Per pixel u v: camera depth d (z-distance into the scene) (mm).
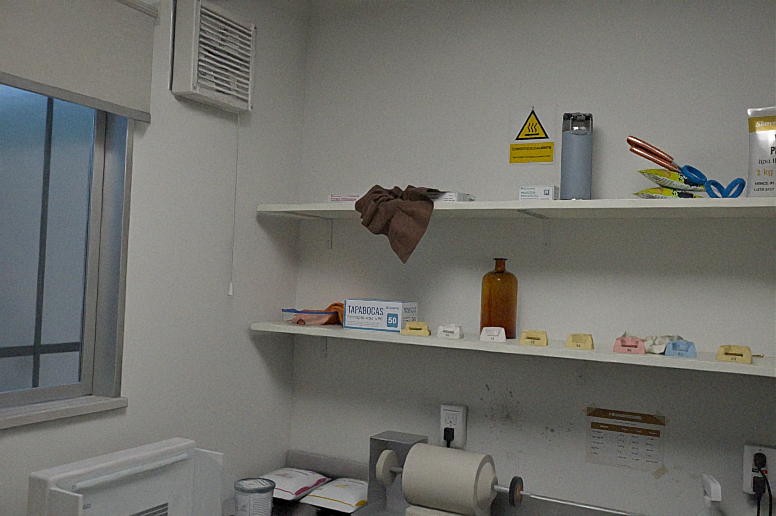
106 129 1839
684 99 1888
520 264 2079
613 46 1981
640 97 1941
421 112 2253
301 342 2431
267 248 2306
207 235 2064
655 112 1921
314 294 2414
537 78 2079
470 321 2145
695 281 1856
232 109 2090
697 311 1851
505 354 2089
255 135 2242
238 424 2201
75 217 1774
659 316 1894
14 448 1555
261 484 1955
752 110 1675
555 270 2030
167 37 1914
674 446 1863
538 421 2035
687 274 1866
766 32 1803
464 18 2197
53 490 1441
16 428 1558
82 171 1789
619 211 1778
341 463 2295
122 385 1807
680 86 1894
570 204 1747
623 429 1924
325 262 2399
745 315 1798
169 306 1941
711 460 1820
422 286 2225
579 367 1982
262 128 2271
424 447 1926
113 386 1787
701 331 1844
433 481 1845
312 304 2416
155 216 1891
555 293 2027
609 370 1948
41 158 1689
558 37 2055
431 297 2209
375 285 2304
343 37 2403
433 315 2203
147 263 1870
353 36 2385
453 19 2214
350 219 2359
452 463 1848
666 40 1915
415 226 1941
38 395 1687
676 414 1864
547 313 2036
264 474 2318
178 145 1957
